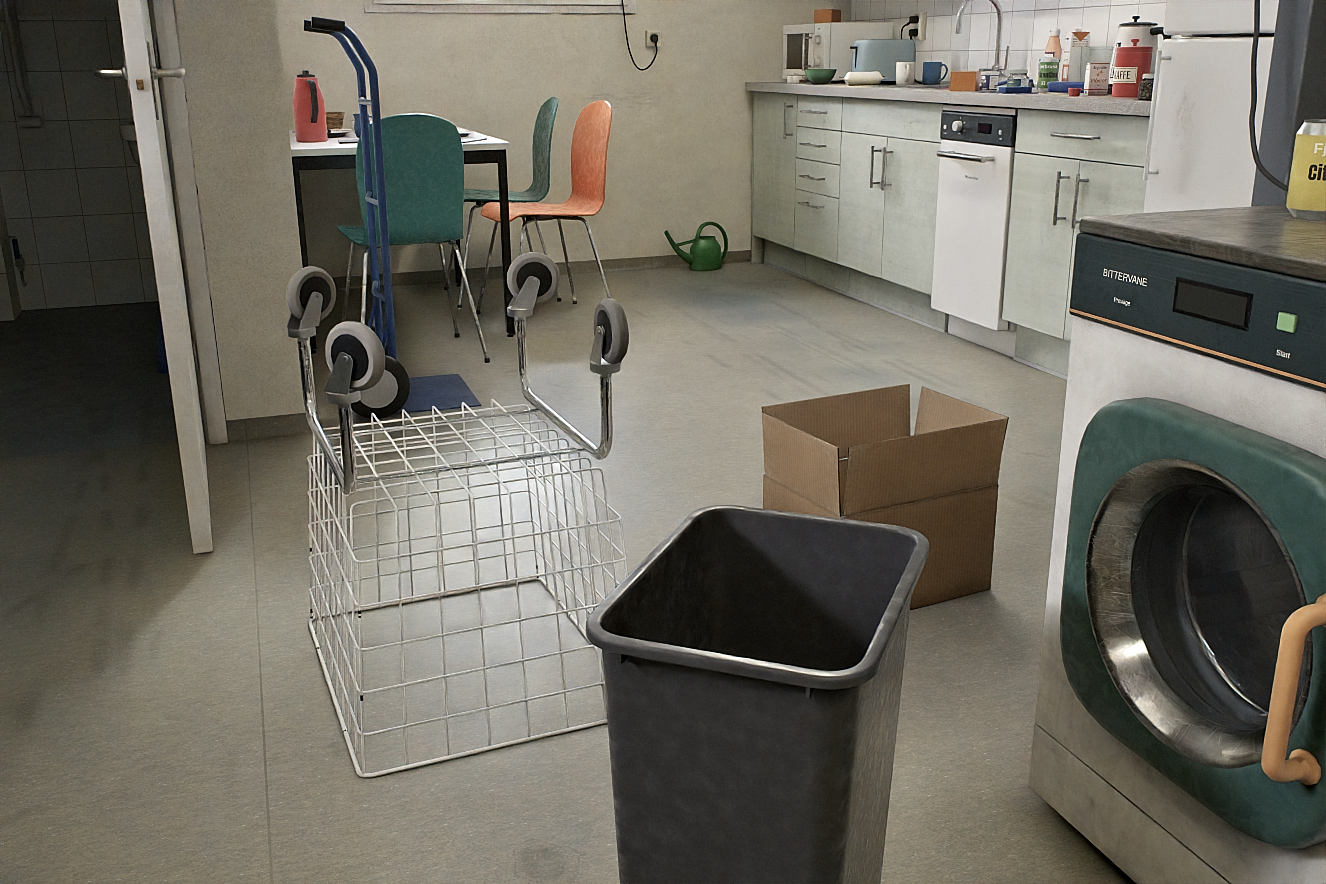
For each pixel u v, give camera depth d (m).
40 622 2.346
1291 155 1.683
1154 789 1.491
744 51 5.999
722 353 4.401
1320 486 1.149
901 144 4.721
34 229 5.172
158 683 2.113
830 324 4.855
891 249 4.881
